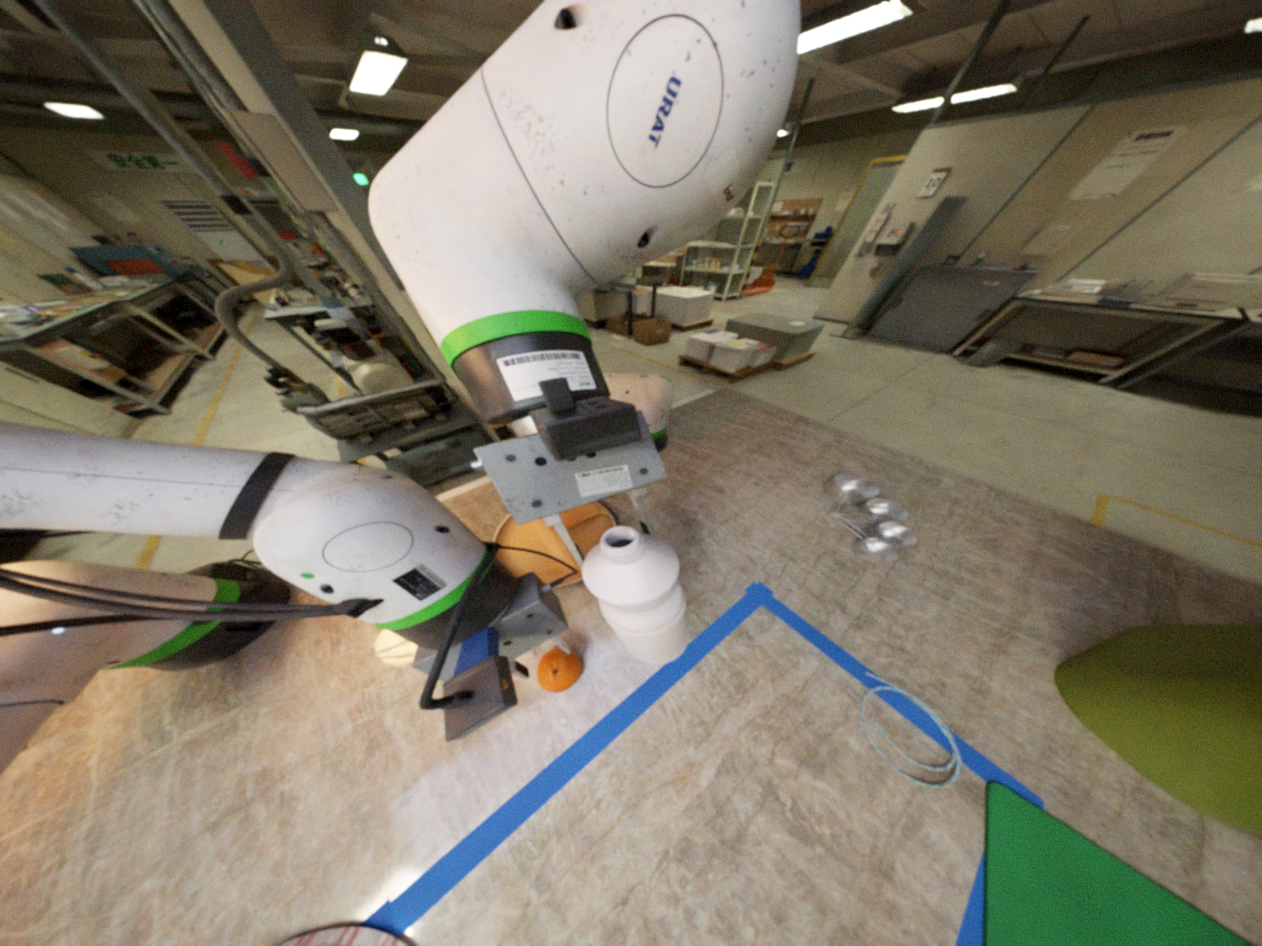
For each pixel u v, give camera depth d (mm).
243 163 611
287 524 152
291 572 159
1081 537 517
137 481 183
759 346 2620
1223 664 281
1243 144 1835
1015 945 229
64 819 290
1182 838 269
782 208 6728
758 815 284
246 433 2146
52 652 260
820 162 5851
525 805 291
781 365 2760
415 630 205
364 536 168
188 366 3228
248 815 290
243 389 2737
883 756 311
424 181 125
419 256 140
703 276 5571
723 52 88
